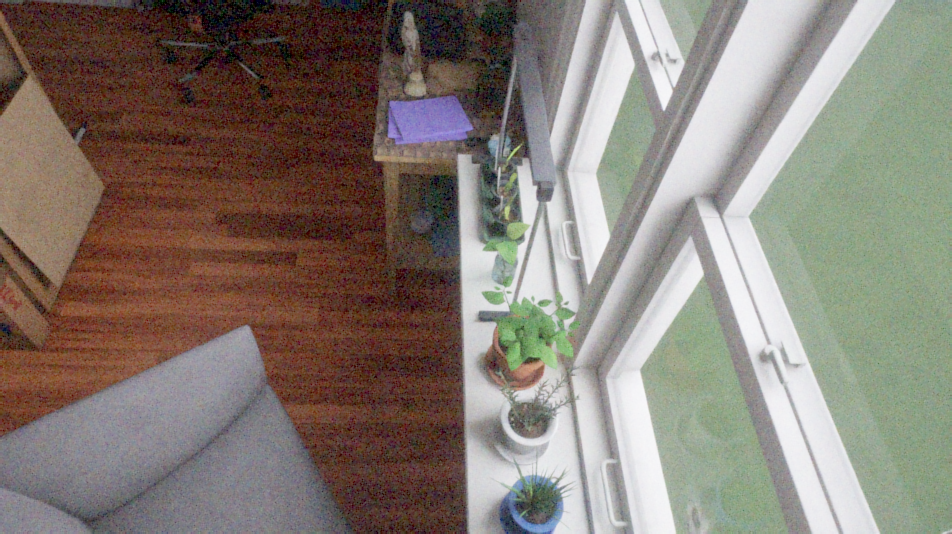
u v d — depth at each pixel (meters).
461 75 2.094
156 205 2.674
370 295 2.507
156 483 1.508
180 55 3.326
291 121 3.099
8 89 2.198
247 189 2.787
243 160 2.896
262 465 1.570
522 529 1.121
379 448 2.124
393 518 1.988
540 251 1.591
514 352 1.184
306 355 2.311
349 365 2.305
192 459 1.579
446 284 2.582
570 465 1.250
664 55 1.121
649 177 0.923
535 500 1.119
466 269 1.529
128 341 2.267
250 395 1.638
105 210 2.627
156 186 2.740
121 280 2.423
